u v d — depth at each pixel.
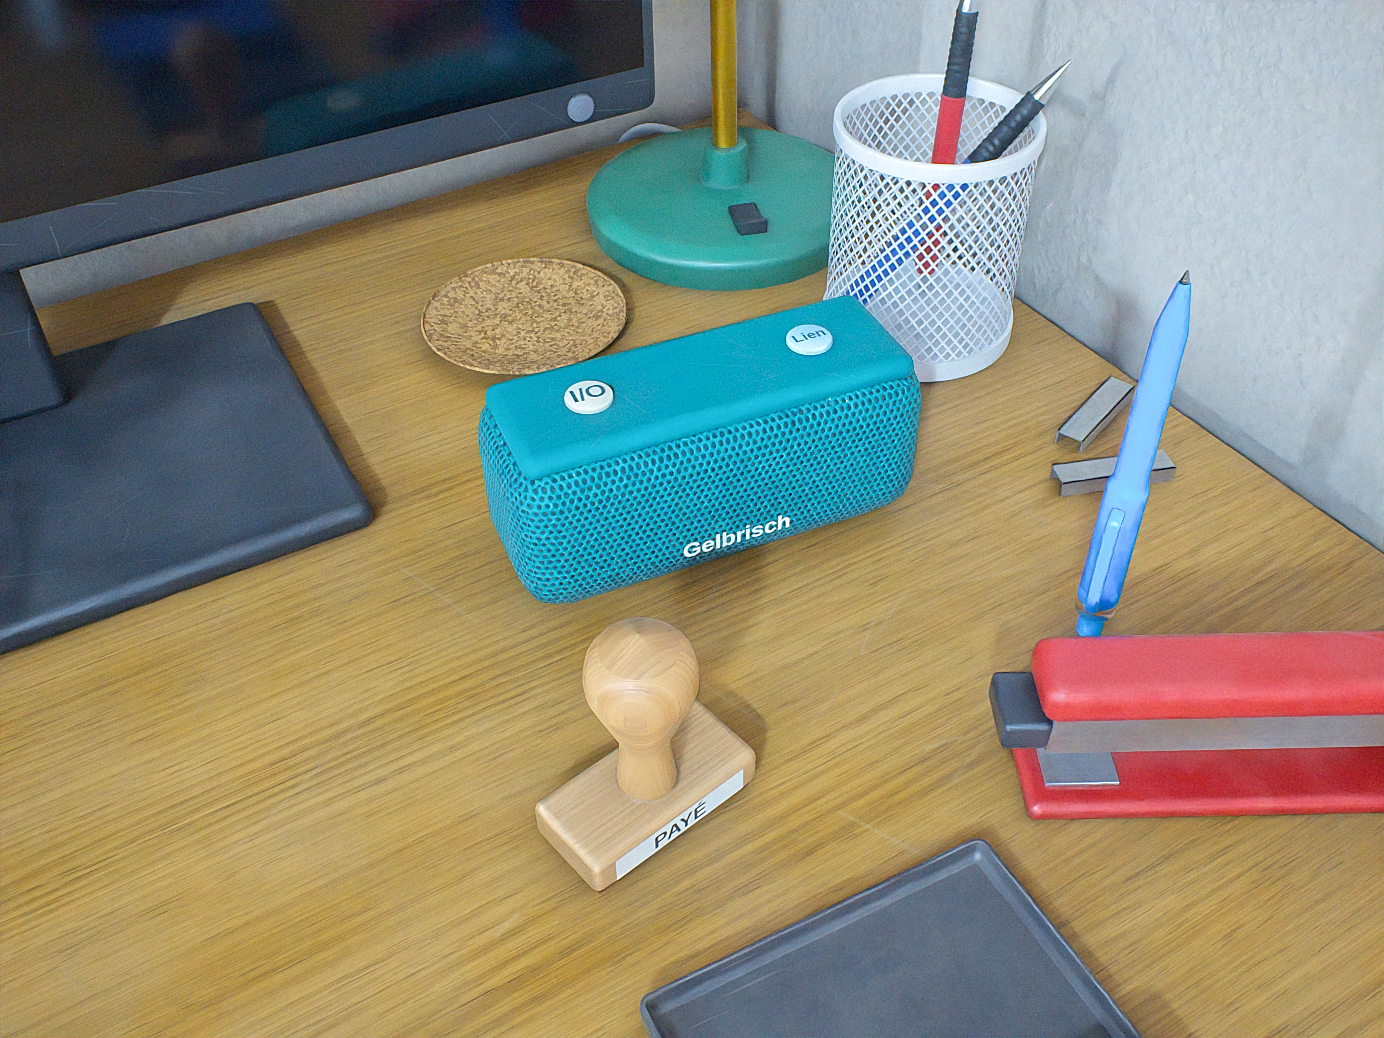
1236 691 0.369
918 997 0.353
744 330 0.464
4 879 0.387
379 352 0.579
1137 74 0.525
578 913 0.376
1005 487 0.507
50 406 0.528
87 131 0.432
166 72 0.433
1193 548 0.481
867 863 0.387
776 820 0.398
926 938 0.365
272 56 0.447
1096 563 0.416
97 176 0.442
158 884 0.385
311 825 0.399
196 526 0.480
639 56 0.515
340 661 0.447
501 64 0.489
